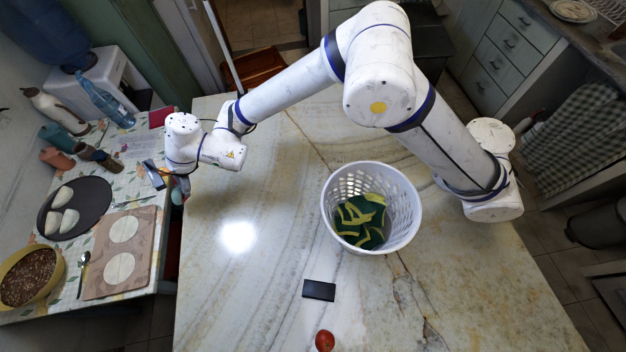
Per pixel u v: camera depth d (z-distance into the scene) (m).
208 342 0.802
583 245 1.666
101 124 1.414
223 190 1.077
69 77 1.276
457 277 0.864
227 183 1.093
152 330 1.541
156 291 0.982
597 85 1.346
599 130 1.400
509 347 0.760
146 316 1.581
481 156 0.623
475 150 0.602
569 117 1.507
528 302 0.817
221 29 2.570
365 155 1.134
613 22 1.397
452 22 2.332
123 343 1.505
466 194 0.704
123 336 1.514
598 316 1.474
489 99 2.070
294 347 0.785
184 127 0.711
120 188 1.197
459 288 0.847
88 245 1.063
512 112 1.942
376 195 0.850
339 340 0.789
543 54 1.578
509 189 0.714
